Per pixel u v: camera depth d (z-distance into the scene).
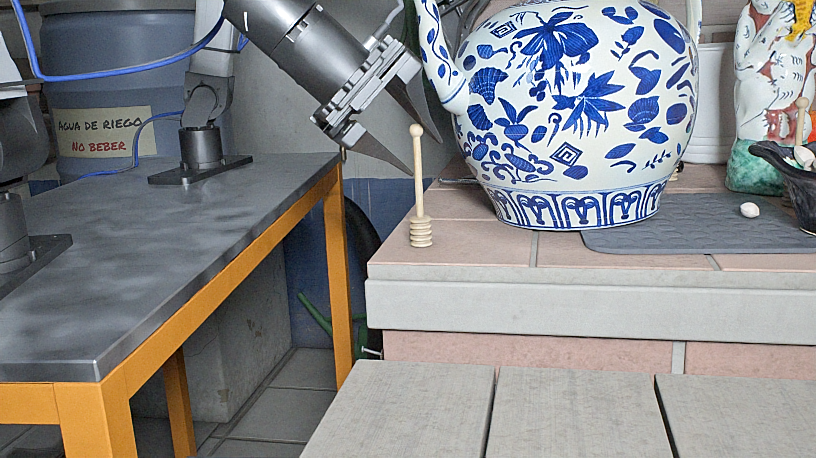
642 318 0.565
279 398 2.168
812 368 0.560
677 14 1.061
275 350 2.369
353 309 2.453
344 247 1.267
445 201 0.817
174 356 1.348
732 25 1.053
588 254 0.599
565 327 0.580
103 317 0.513
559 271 0.573
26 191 2.473
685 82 0.619
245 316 2.134
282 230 0.874
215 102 1.040
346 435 0.451
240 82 2.320
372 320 0.612
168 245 0.695
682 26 0.638
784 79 0.748
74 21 1.819
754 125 0.774
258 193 0.924
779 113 0.758
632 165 0.618
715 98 0.926
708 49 0.914
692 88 0.631
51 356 0.450
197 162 1.069
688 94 0.625
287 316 2.475
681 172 0.922
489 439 0.440
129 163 1.222
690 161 0.971
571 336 0.593
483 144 0.651
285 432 1.976
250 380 2.173
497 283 0.584
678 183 0.857
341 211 1.246
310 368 2.360
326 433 0.454
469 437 0.443
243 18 0.527
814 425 0.439
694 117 0.651
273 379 2.294
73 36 1.819
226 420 2.025
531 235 0.665
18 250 0.608
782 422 0.444
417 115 0.598
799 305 0.539
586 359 0.595
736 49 0.784
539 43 0.599
